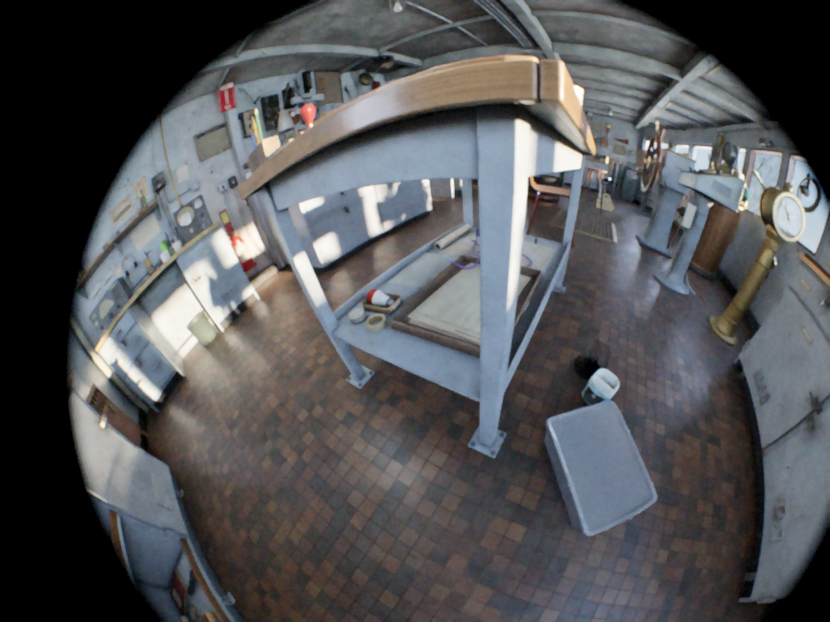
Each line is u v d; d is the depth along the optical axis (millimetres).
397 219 2144
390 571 507
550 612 400
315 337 1175
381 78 1466
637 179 3710
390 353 655
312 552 516
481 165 187
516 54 1072
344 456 751
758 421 555
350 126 148
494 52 978
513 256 259
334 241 1633
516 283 313
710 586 265
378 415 858
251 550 463
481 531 591
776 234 376
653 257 1811
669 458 652
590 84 1523
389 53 889
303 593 409
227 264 1187
